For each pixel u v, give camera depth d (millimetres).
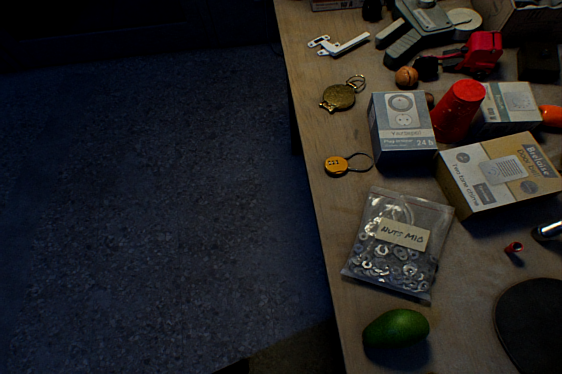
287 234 1406
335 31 778
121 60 1799
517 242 550
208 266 1367
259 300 1310
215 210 1457
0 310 1329
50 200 1502
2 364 1254
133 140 1606
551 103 685
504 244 580
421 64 689
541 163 575
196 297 1323
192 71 1752
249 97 1676
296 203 1456
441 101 607
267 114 1634
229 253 1384
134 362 1242
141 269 1372
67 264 1390
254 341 1255
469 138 660
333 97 690
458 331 531
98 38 1680
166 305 1315
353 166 646
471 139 659
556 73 675
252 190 1486
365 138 668
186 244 1405
